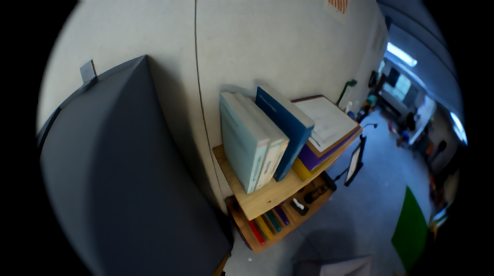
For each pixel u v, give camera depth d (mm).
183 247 89
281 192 364
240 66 311
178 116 311
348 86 719
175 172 227
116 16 82
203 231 215
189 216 180
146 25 138
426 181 1508
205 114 354
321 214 1504
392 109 3973
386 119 3928
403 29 464
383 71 4023
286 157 309
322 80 538
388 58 3377
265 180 335
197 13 176
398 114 3702
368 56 660
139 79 132
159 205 95
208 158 488
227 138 339
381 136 2977
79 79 88
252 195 352
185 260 73
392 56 2393
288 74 412
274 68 368
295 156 303
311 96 577
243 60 304
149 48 173
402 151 2574
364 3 286
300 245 1200
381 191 1672
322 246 1154
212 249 190
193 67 253
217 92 329
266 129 235
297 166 398
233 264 1003
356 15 336
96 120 62
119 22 96
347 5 281
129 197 54
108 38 99
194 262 86
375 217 1313
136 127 103
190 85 277
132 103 102
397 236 828
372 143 2685
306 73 452
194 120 347
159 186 118
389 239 879
